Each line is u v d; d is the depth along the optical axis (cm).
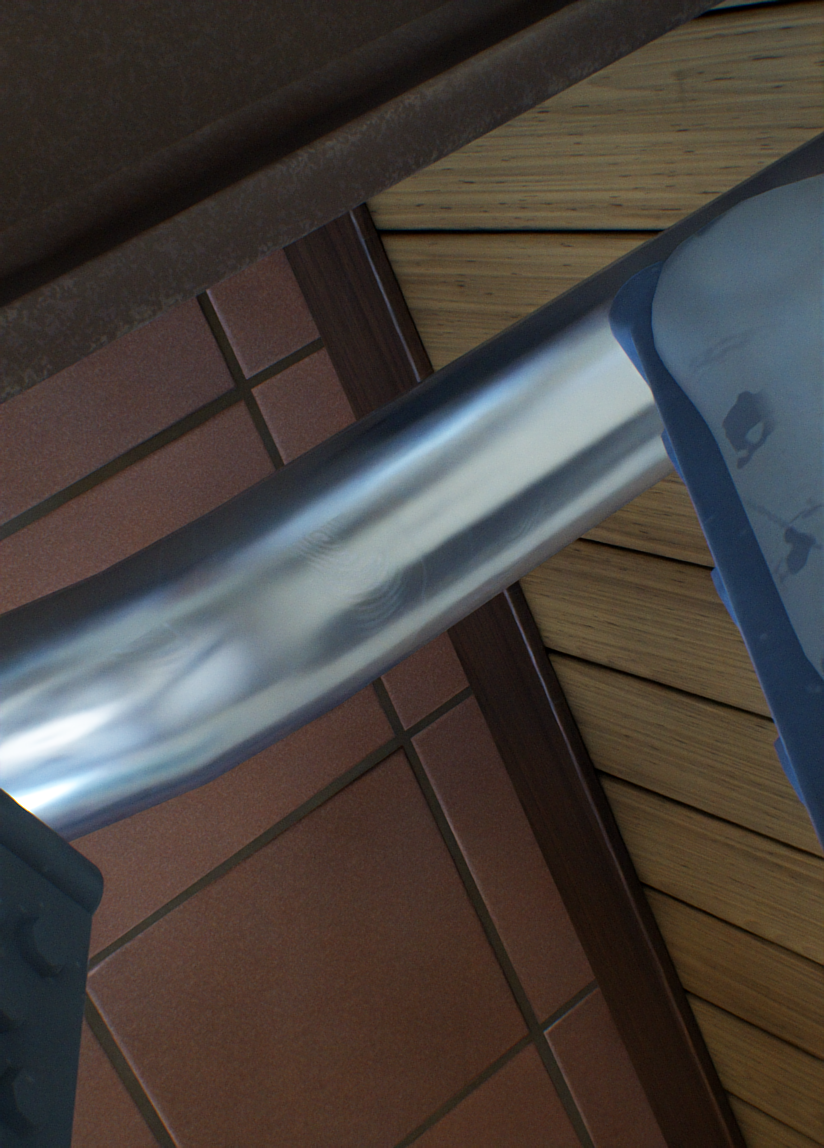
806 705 5.2
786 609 5.5
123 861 123.8
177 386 120.2
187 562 18.0
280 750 129.3
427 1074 141.4
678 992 139.4
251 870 129.5
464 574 19.0
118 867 123.7
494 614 127.2
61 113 27.3
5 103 26.8
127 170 28.0
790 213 6.7
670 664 114.5
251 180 26.8
